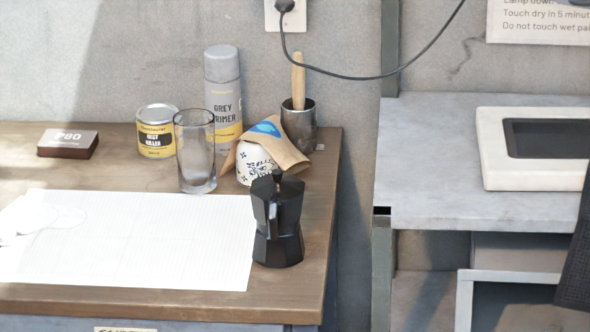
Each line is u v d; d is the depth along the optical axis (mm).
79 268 2345
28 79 2770
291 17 2618
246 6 2660
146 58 2729
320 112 2756
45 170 2635
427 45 2576
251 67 2721
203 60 2722
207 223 2461
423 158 2483
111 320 2286
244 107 2764
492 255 2532
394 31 2622
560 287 2352
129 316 2268
